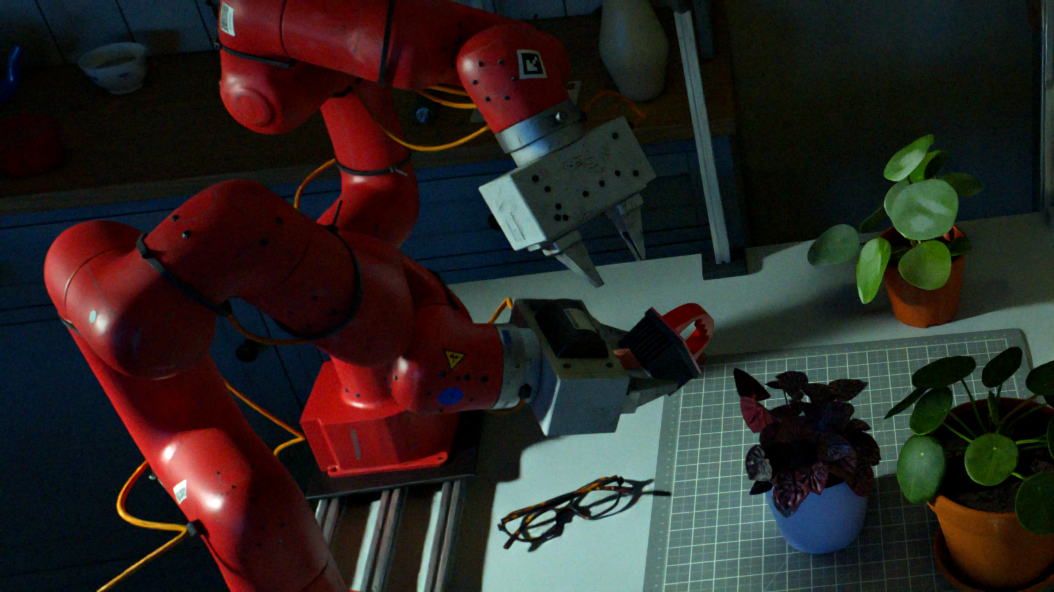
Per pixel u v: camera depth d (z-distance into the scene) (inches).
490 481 59.24
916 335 67.24
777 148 104.98
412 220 57.33
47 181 77.31
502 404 46.84
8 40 87.93
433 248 83.80
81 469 88.50
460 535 56.63
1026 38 103.77
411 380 44.45
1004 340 66.63
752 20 98.31
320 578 44.58
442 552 54.81
